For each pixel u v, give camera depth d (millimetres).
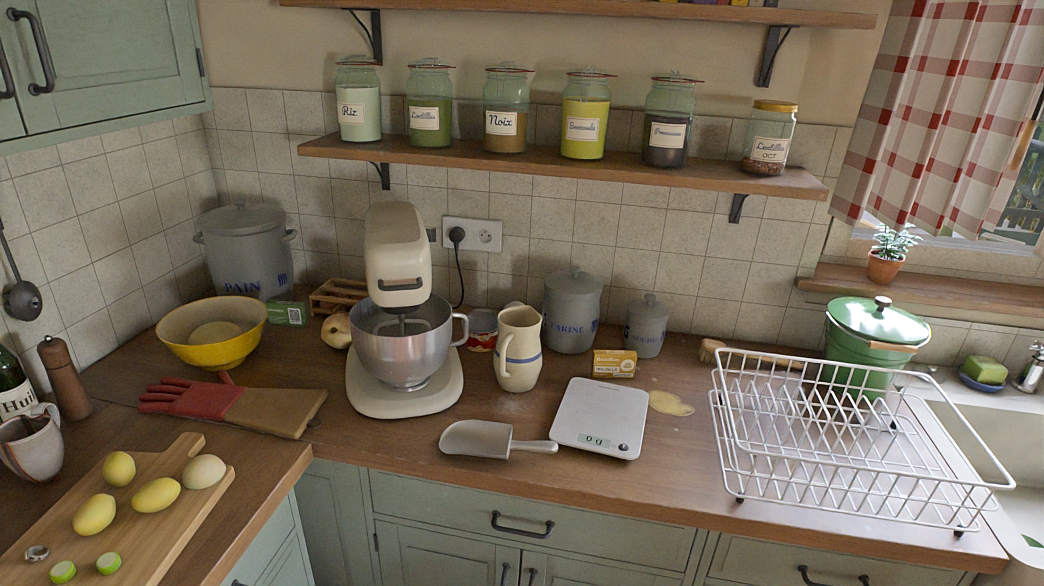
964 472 996
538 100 1262
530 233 1401
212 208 1530
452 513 1074
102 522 778
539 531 1046
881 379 1149
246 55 1354
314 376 1204
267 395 1106
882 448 1053
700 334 1427
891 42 963
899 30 942
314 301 1438
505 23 1204
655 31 1151
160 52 913
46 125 738
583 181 1315
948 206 1007
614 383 1222
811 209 1236
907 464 984
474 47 1239
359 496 1112
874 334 1100
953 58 913
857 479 976
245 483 919
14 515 829
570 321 1273
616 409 1111
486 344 1309
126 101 860
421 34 1249
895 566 914
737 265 1328
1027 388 1230
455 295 1526
